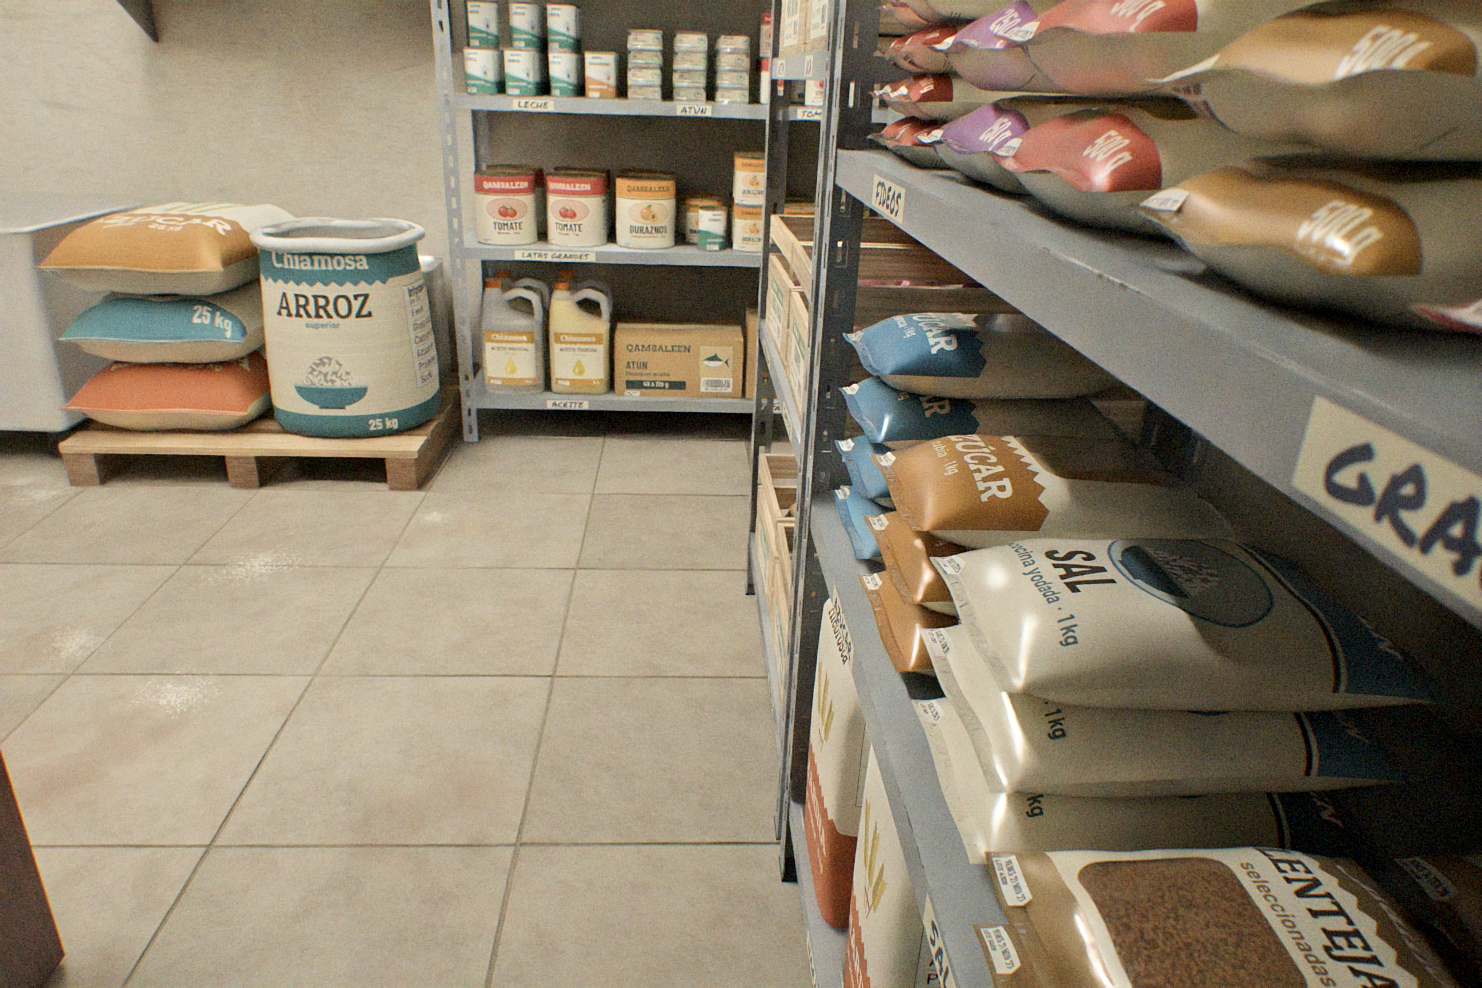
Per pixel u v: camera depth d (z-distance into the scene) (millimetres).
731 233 2705
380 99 2773
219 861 1263
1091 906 437
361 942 1153
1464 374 229
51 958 1086
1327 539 898
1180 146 390
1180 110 413
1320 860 474
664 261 2540
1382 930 428
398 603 1885
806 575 1132
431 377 2504
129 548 2060
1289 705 514
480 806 1373
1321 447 223
